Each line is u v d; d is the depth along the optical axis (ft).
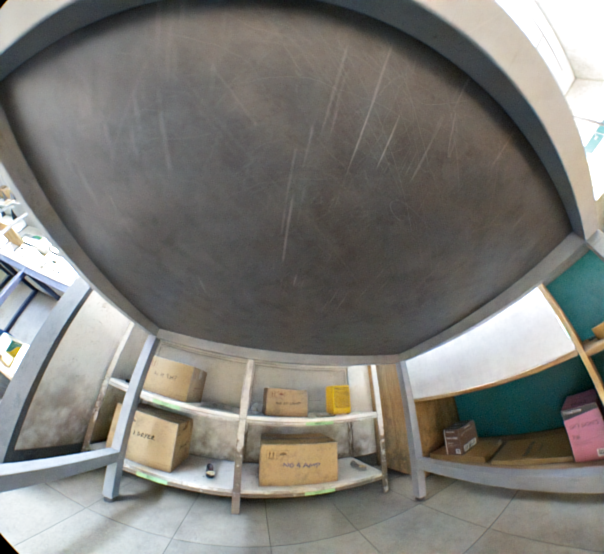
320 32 0.223
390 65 0.280
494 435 1.615
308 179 0.586
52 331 0.764
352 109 0.397
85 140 0.291
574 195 0.304
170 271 0.982
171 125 0.378
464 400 2.600
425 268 0.960
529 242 0.733
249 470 1.836
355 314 1.405
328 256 0.891
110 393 1.497
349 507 1.228
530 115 0.204
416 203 0.640
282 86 0.344
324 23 0.202
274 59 0.280
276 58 0.278
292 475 1.615
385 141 0.467
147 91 0.266
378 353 2.573
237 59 0.266
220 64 0.268
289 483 1.514
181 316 1.563
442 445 2.052
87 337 1.254
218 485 1.201
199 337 2.104
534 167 0.390
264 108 0.392
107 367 1.556
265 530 0.756
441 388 2.085
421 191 0.596
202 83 0.301
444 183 0.555
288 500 1.422
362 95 0.361
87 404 0.995
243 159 0.516
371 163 0.531
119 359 1.863
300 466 1.741
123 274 1.014
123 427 0.981
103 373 1.448
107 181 0.461
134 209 0.604
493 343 1.548
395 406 2.923
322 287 1.101
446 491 1.055
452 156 0.467
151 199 0.583
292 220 0.724
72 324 1.029
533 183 0.446
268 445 1.878
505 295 1.211
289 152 0.508
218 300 1.252
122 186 0.501
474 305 1.416
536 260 0.868
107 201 0.535
